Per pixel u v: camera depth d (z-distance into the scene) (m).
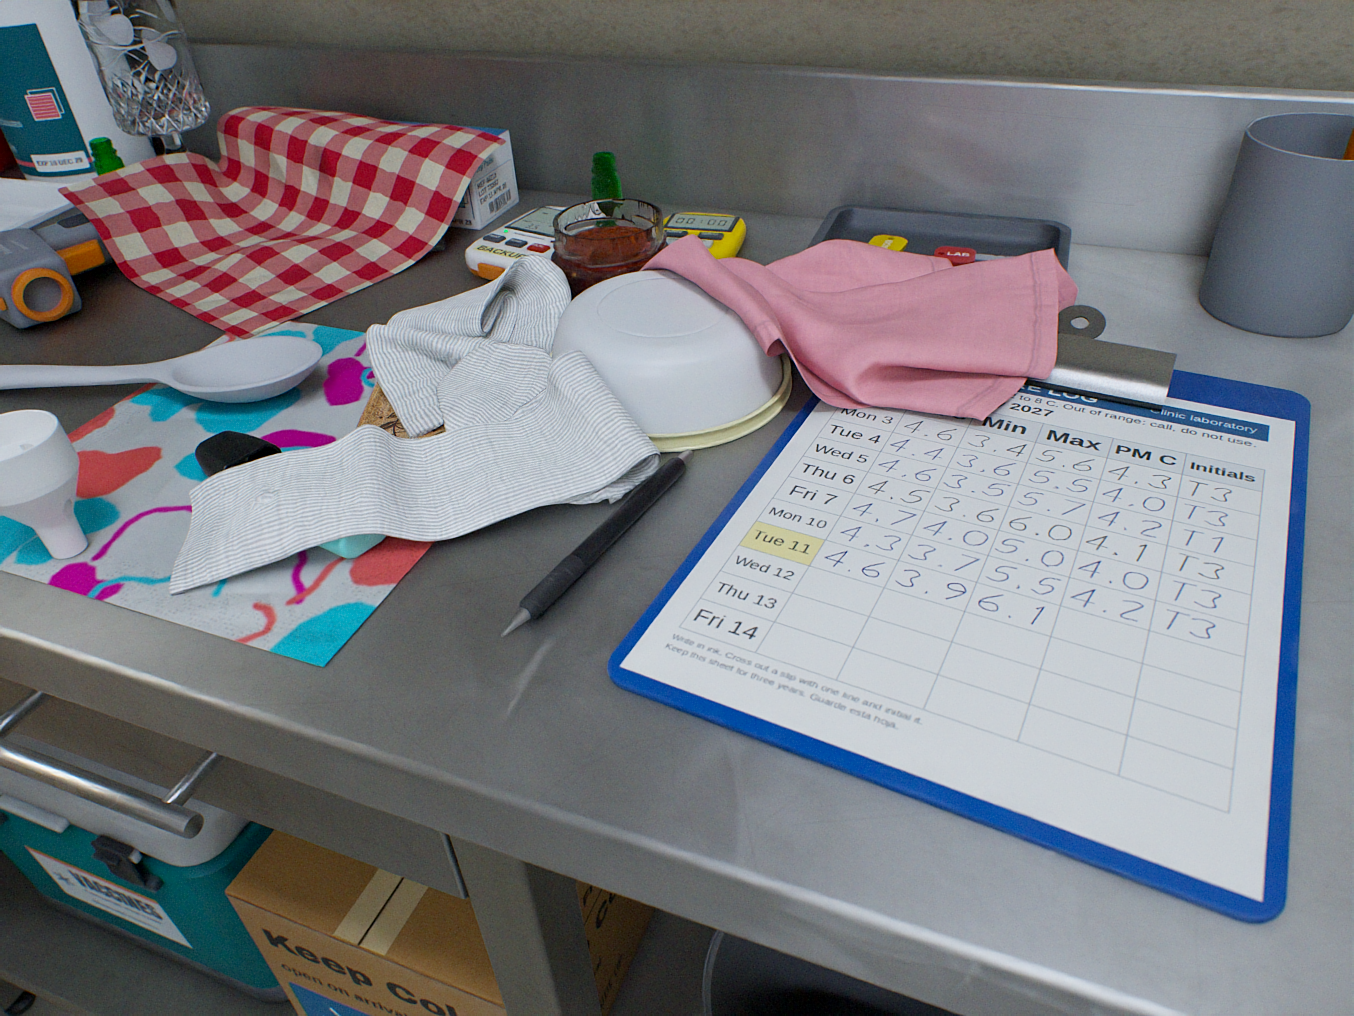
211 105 0.863
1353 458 0.454
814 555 0.414
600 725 0.352
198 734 0.391
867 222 0.680
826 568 0.407
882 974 0.304
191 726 0.389
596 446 0.453
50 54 0.772
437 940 0.754
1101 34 0.607
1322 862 0.296
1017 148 0.636
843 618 0.384
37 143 0.806
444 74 0.760
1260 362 0.525
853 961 0.306
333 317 0.626
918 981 0.298
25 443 0.409
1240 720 0.335
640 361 0.472
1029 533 0.419
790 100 0.672
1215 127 0.587
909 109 0.647
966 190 0.663
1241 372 0.518
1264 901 0.284
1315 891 0.289
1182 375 0.513
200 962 0.978
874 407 0.503
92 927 1.051
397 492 0.443
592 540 0.420
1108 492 0.438
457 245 0.709
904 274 0.587
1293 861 0.297
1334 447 0.462
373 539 0.431
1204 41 0.589
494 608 0.403
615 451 0.448
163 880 0.848
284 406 0.539
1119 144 0.612
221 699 0.371
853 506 0.439
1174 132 0.597
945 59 0.648
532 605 0.391
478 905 0.472
